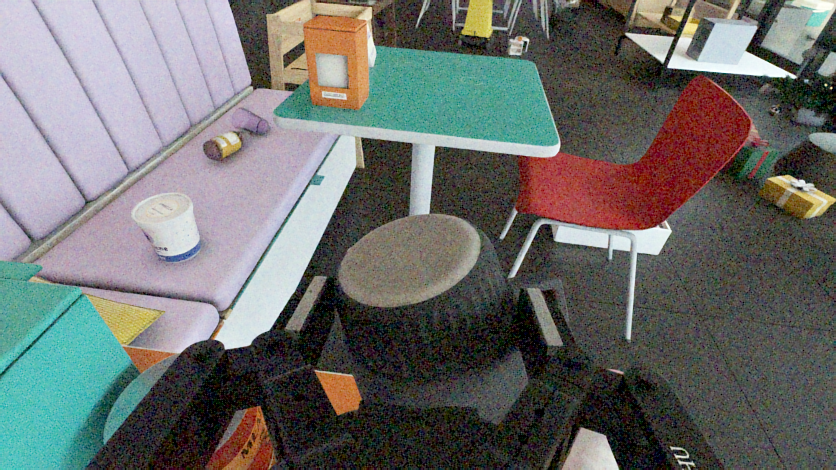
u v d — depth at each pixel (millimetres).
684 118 1222
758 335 1438
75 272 895
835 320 1516
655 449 94
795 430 1168
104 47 1084
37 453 243
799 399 1248
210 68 1526
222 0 1584
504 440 86
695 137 1143
